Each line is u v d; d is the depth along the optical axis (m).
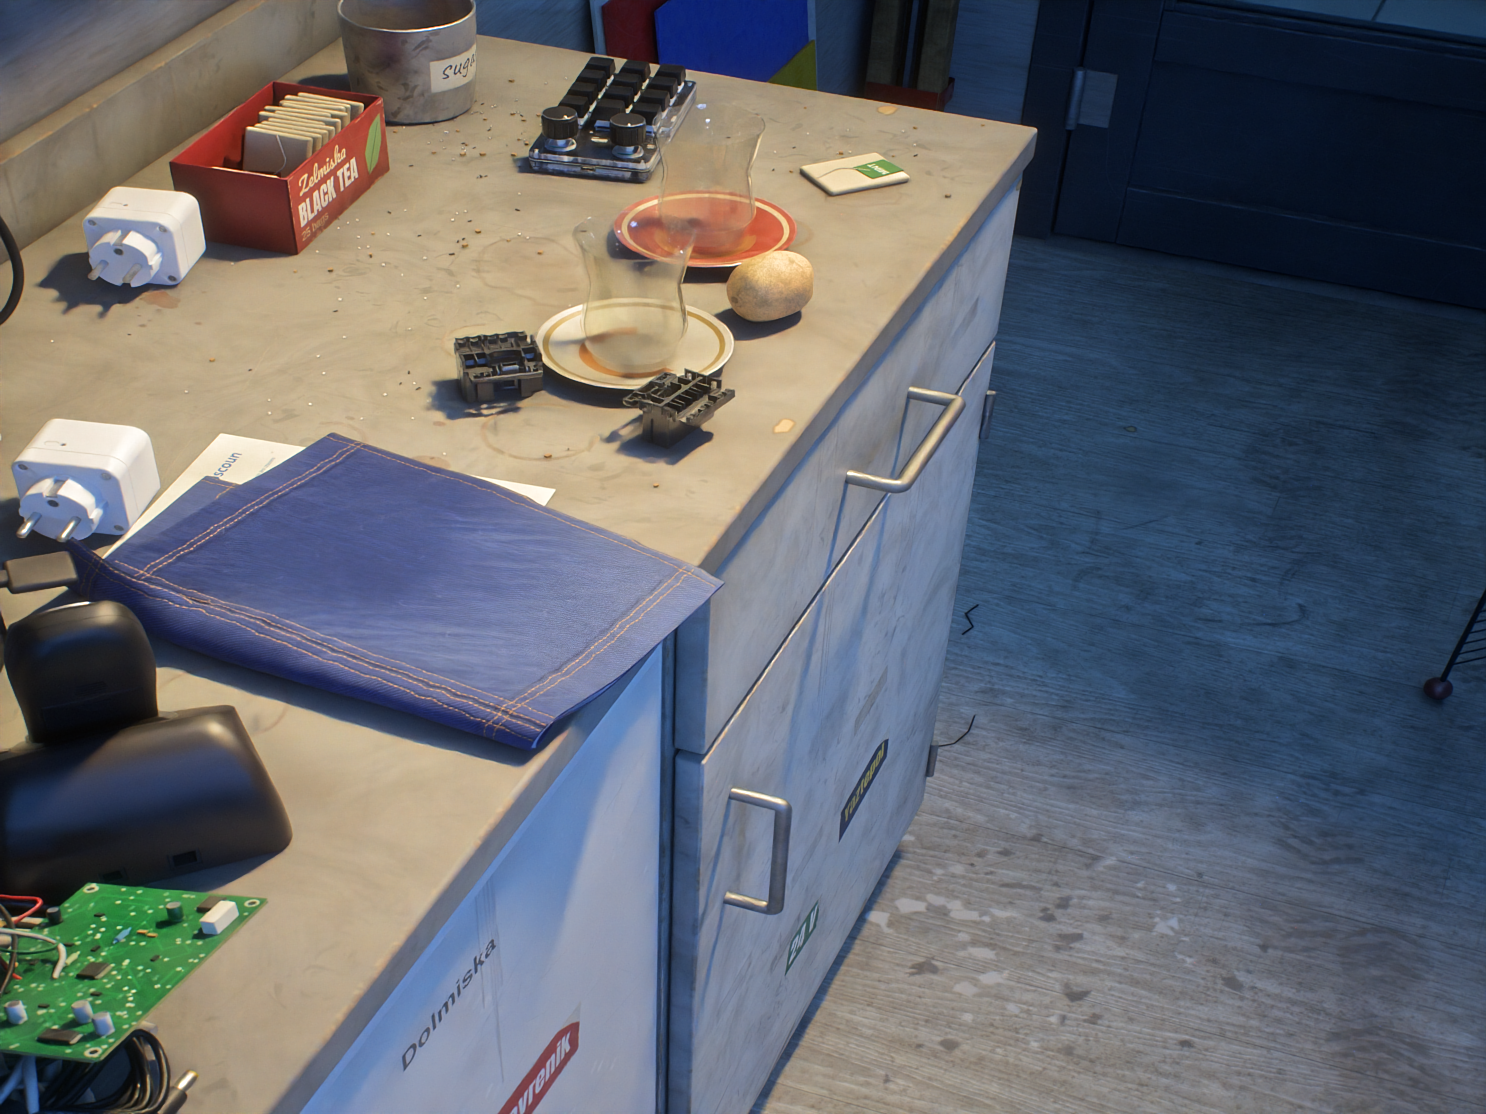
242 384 1.206
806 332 1.265
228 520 1.094
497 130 1.465
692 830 1.286
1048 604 2.394
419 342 1.245
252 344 1.239
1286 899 2.043
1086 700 2.266
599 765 1.101
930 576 1.685
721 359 1.217
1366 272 2.933
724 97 1.515
